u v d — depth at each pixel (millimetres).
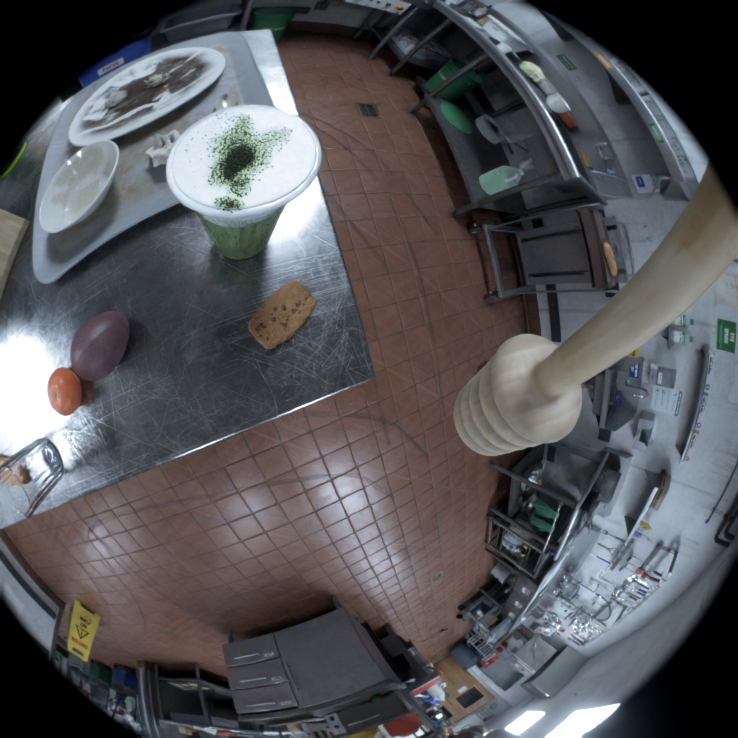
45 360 138
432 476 1692
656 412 950
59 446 157
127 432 206
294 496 1284
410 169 1210
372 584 1707
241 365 255
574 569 1743
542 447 1938
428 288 1401
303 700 655
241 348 252
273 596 1342
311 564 1415
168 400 225
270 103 174
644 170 391
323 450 1307
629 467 1215
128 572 868
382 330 1326
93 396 181
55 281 128
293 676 845
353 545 1523
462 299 1528
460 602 2664
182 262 206
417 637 2490
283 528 1286
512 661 2021
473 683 2702
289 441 1221
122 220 154
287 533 1303
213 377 244
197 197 91
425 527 1795
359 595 1679
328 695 701
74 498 168
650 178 372
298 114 207
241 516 1172
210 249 216
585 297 1319
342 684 784
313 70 764
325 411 1274
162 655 937
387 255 1259
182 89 112
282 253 250
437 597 2271
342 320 293
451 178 1342
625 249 863
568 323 1538
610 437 1389
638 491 1111
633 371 1092
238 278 236
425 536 1825
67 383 143
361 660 955
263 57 139
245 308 246
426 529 1807
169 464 977
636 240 752
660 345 841
